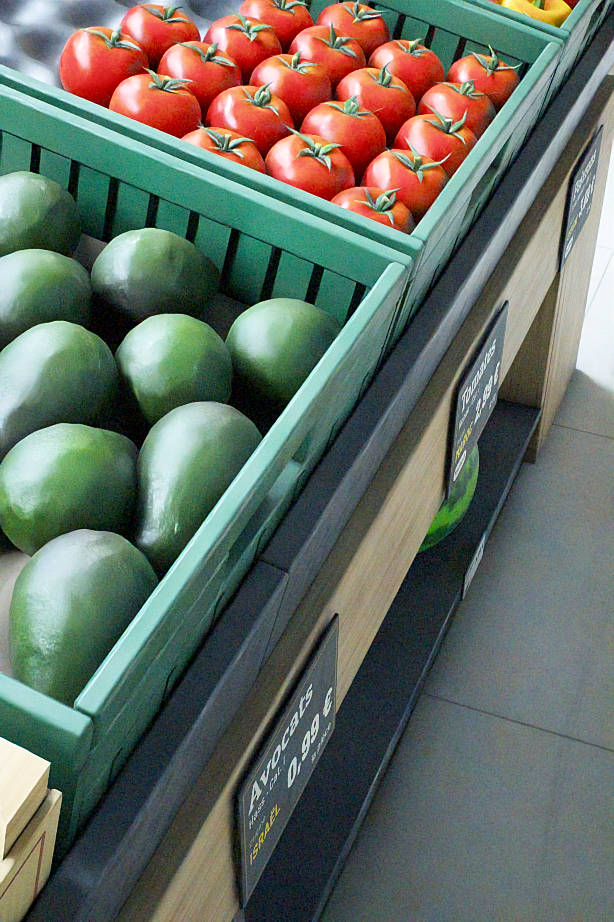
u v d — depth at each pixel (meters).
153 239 0.734
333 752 1.301
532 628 1.611
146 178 0.791
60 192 0.759
